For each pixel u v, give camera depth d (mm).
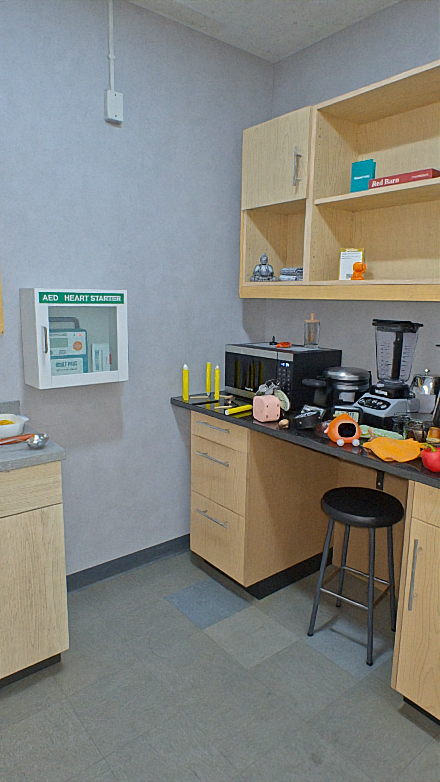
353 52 2331
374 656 2036
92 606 2332
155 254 2440
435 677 1599
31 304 1968
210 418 2403
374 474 2465
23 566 1739
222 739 1642
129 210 2319
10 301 2051
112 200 2260
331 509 1992
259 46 2539
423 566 1592
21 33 1926
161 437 2628
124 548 2589
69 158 2112
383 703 1800
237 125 2629
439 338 2149
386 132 2232
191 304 2619
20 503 1698
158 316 2504
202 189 2553
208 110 2504
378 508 1981
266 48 2559
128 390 2461
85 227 2200
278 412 2139
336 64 2409
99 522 2472
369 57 2270
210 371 2669
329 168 2250
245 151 2480
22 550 1728
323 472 2563
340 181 2309
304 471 2465
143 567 2670
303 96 2583
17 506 1693
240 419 2192
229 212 2683
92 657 2004
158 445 2624
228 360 2692
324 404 2218
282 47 2545
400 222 2224
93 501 2433
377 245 2325
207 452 2449
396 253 2254
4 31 1889
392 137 2212
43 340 1977
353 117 2232
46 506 1766
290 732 1673
